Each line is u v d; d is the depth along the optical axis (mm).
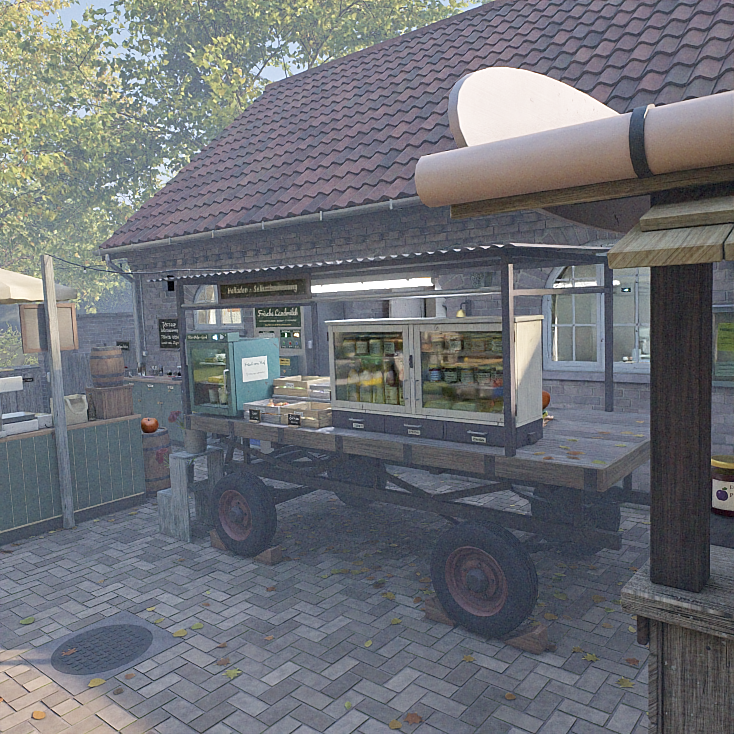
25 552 4977
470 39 8473
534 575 3296
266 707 2912
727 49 5225
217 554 4767
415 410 3719
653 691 1209
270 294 4151
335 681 3087
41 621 3829
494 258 4277
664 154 749
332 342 4081
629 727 2675
